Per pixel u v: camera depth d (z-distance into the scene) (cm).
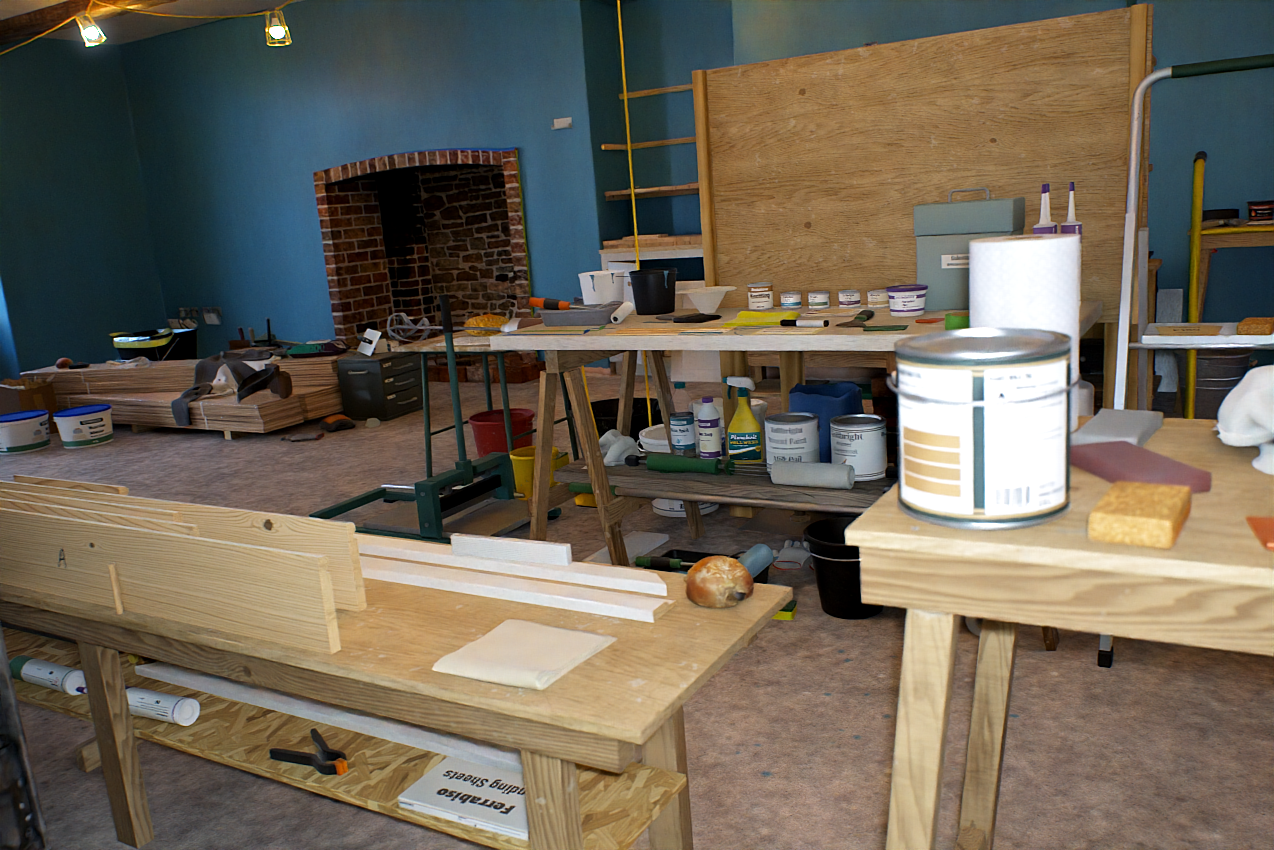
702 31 640.7
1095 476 106.1
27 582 185.7
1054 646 243.8
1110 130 277.0
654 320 310.6
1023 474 91.6
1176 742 202.3
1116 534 86.5
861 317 268.7
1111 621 86.7
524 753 137.8
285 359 617.3
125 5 668.5
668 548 338.2
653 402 442.5
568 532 363.2
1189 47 481.6
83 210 835.1
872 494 278.0
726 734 218.9
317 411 590.7
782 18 573.9
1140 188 273.7
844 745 210.9
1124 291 242.8
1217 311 499.6
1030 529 92.0
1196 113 485.9
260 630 154.0
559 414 571.5
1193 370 305.9
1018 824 180.9
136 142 870.5
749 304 316.8
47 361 814.9
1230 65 236.8
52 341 817.7
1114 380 293.8
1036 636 253.1
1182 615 83.8
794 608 276.0
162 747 232.9
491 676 133.6
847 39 558.8
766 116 323.9
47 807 211.8
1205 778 189.9
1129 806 183.4
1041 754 202.0
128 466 527.6
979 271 122.8
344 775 170.8
